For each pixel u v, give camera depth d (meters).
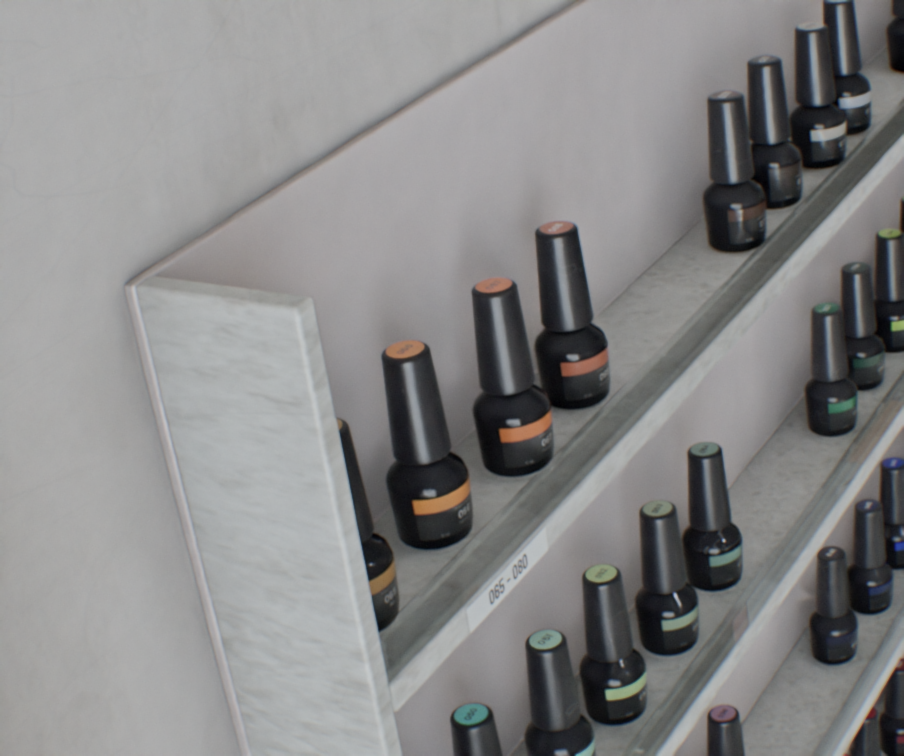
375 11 0.559
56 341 0.458
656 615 0.727
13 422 0.448
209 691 0.533
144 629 0.503
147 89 0.474
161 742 0.516
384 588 0.524
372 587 0.520
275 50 0.519
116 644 0.494
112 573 0.488
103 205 0.466
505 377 0.586
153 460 0.497
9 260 0.439
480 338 0.584
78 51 0.449
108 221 0.468
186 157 0.492
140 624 0.501
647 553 0.720
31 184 0.442
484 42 0.617
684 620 0.728
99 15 0.454
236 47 0.503
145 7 0.468
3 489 0.448
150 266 0.485
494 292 0.576
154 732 0.513
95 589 0.483
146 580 0.501
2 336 0.441
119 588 0.492
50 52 0.441
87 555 0.479
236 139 0.509
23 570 0.458
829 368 0.863
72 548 0.473
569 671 0.649
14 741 0.462
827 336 0.856
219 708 0.538
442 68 0.597
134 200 0.476
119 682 0.497
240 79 0.507
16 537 0.454
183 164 0.491
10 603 0.455
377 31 0.561
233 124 0.507
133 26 0.465
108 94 0.461
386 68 0.569
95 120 0.458
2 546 0.450
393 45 0.570
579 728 0.660
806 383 0.883
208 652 0.530
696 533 0.768
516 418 0.589
